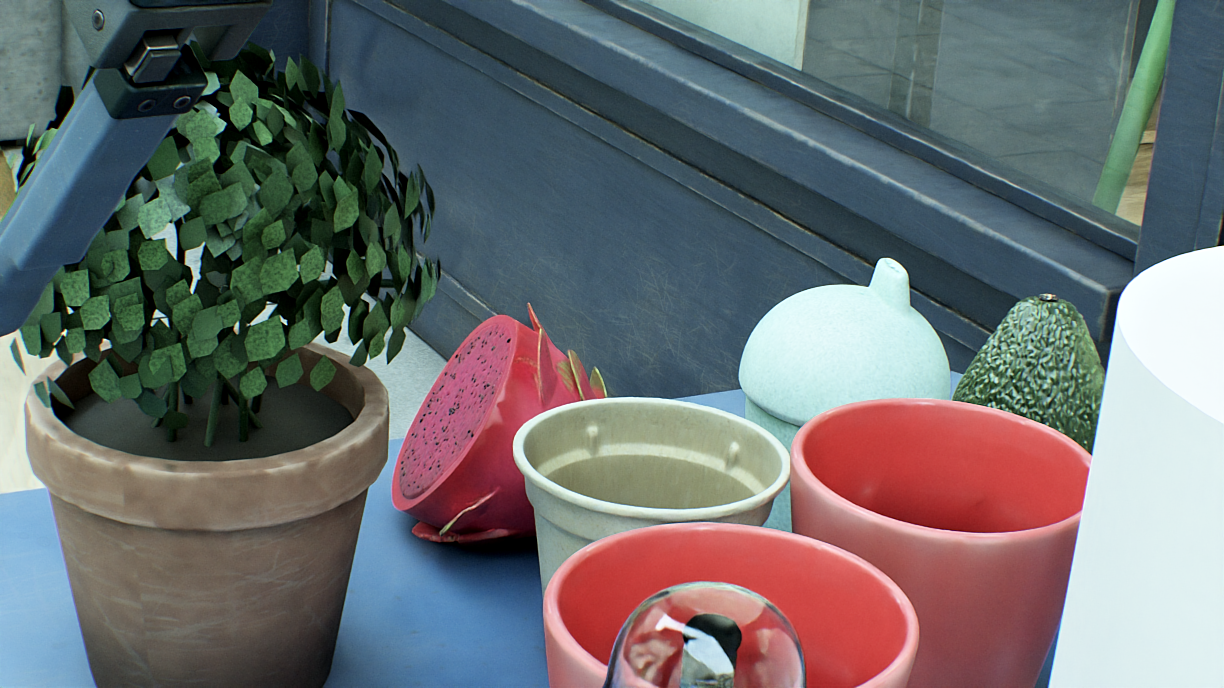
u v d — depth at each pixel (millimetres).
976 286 1903
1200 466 452
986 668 671
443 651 740
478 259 2799
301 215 622
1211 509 450
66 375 687
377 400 682
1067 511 708
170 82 451
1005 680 679
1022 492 730
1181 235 1636
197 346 592
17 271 495
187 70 456
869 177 1949
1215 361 478
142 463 625
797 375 782
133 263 596
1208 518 451
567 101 2516
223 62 658
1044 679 750
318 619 680
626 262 2456
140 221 596
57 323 596
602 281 2512
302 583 663
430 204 670
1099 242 1791
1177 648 464
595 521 675
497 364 792
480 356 816
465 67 2761
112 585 653
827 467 723
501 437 771
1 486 1473
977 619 658
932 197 1885
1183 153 1622
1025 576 653
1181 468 458
